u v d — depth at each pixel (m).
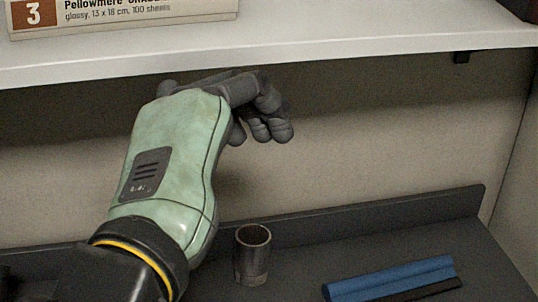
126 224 0.407
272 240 1.031
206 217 0.426
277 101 0.537
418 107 0.988
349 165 1.012
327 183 1.020
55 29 0.568
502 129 1.064
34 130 0.833
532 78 1.022
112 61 0.549
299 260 1.030
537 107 1.015
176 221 0.417
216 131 0.459
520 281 1.013
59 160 0.867
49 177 0.877
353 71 0.920
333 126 0.963
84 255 0.395
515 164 1.088
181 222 0.417
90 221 0.936
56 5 0.555
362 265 1.029
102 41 0.568
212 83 0.515
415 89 0.968
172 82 0.563
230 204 0.990
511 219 1.113
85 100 0.831
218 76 0.526
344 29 0.616
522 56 0.991
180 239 0.416
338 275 1.009
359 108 0.958
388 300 0.959
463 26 0.644
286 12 0.637
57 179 0.883
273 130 0.549
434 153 1.049
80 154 0.872
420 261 1.004
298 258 1.034
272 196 1.004
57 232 0.931
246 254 0.942
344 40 0.601
